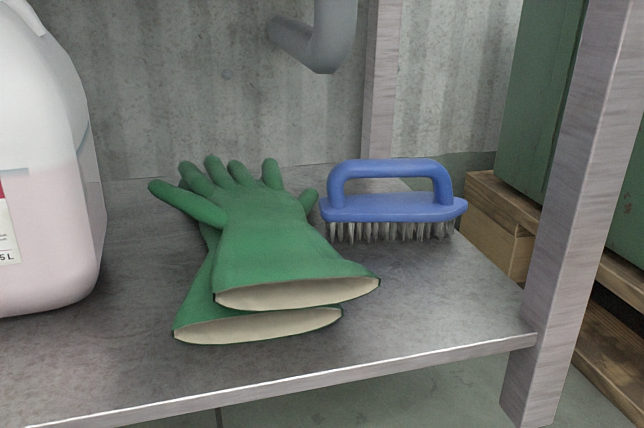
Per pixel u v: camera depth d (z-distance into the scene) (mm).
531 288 431
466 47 803
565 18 619
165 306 451
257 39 707
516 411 470
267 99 746
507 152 759
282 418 567
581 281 406
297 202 562
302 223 502
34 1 623
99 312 441
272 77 735
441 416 574
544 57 665
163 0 656
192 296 437
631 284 555
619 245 582
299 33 552
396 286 486
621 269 581
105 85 683
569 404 594
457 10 768
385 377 626
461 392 607
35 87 359
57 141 375
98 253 445
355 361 394
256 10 691
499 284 492
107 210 618
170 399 356
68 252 406
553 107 654
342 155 816
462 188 914
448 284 491
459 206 563
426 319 442
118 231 572
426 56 784
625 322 733
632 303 554
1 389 361
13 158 364
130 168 741
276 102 751
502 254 773
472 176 829
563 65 630
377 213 544
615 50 327
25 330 418
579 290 410
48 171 376
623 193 569
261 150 776
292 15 709
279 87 743
